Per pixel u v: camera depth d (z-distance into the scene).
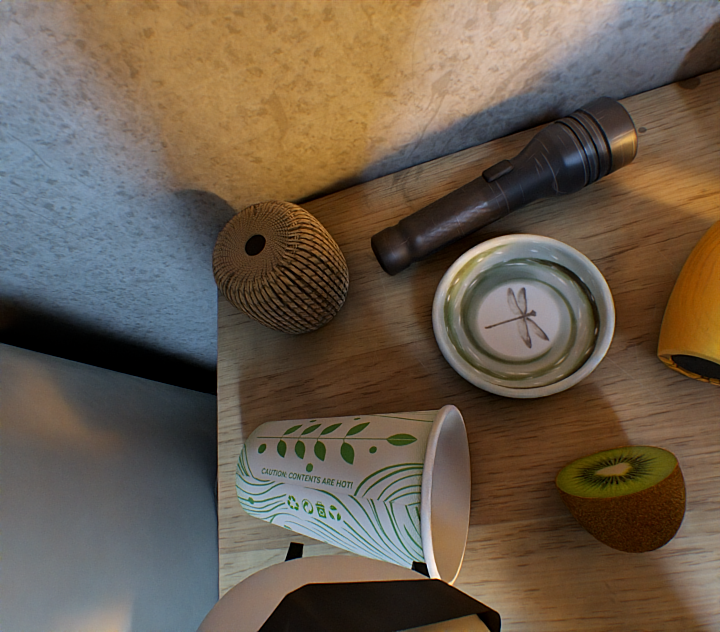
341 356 0.276
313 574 0.089
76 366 0.414
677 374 0.212
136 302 0.451
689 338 0.182
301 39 0.213
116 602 0.282
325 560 0.095
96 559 0.278
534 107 0.276
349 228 0.309
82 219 0.316
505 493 0.219
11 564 0.228
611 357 0.225
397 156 0.302
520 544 0.209
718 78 0.257
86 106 0.229
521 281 0.246
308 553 0.241
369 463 0.179
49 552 0.251
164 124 0.249
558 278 0.237
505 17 0.216
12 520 0.240
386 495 0.169
